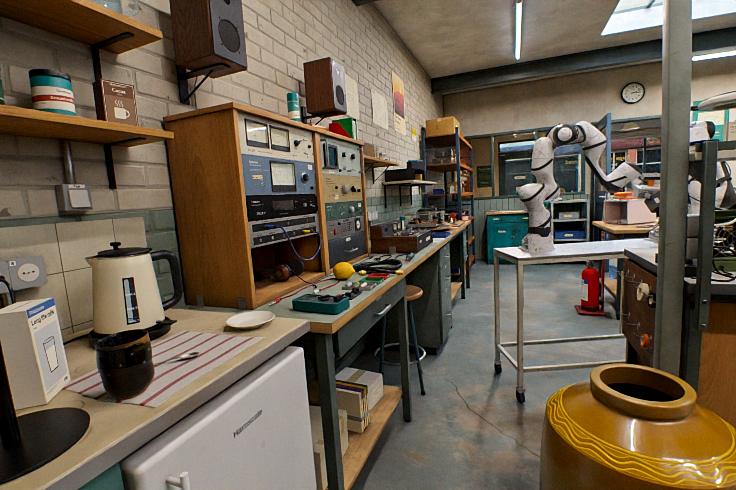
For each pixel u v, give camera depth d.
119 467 0.521
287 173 1.417
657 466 0.800
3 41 0.832
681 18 1.078
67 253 0.952
